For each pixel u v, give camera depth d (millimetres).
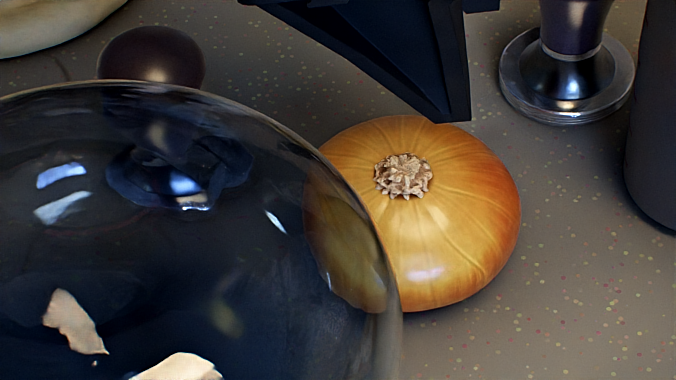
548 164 647
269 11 368
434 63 397
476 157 580
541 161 648
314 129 664
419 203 564
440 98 407
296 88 678
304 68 685
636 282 610
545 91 655
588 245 621
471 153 581
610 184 639
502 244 574
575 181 641
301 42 695
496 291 610
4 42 687
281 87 679
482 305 607
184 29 703
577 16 608
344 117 667
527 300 607
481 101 669
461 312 605
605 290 608
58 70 691
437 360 593
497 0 454
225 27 702
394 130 582
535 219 630
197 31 702
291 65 687
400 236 560
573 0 593
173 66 568
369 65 393
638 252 618
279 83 681
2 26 689
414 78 403
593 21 616
